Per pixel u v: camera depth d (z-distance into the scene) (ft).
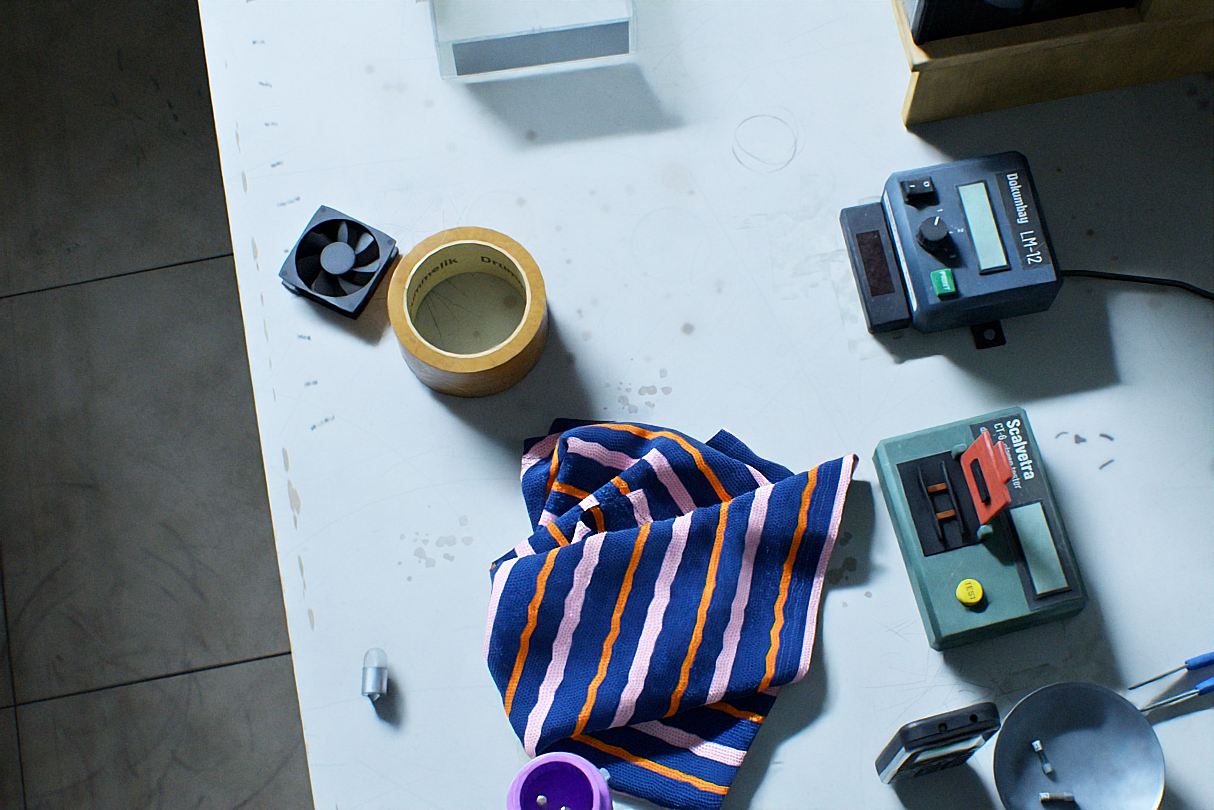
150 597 6.577
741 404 4.170
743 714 3.913
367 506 4.106
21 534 6.656
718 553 3.994
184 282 6.958
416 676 3.984
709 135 4.383
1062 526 3.962
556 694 3.901
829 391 4.177
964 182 4.176
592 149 4.376
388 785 3.911
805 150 4.368
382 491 4.117
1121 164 4.346
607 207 4.328
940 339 4.213
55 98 7.215
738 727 3.903
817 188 4.336
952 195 4.166
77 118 7.185
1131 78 4.370
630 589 3.925
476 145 4.383
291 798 6.345
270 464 4.140
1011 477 3.773
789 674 3.915
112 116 7.186
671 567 3.951
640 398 4.178
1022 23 4.122
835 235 4.298
